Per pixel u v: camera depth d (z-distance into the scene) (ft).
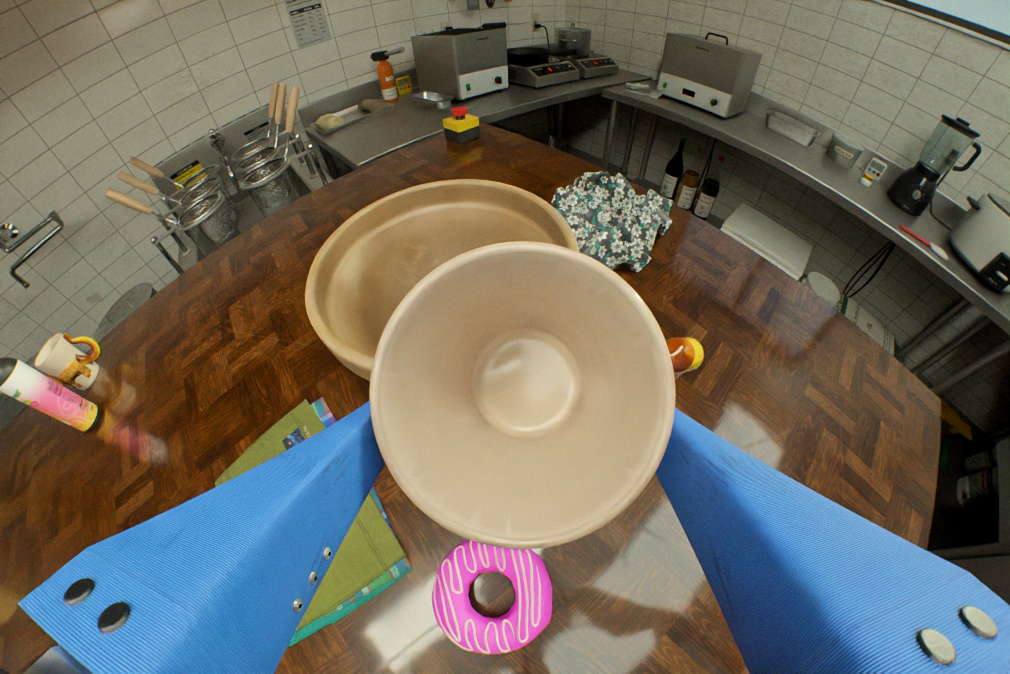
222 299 1.609
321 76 3.605
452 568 0.777
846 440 0.948
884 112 2.399
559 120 6.969
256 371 1.304
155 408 1.194
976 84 1.375
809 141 3.156
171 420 1.157
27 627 0.496
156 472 1.005
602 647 0.701
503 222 1.344
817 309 1.347
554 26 5.285
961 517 1.997
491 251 0.275
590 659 0.684
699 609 0.725
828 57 2.581
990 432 2.452
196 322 1.518
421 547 0.901
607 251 1.492
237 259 1.826
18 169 1.529
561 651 0.705
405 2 3.538
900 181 2.339
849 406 1.028
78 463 0.988
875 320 3.502
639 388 0.305
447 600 0.723
